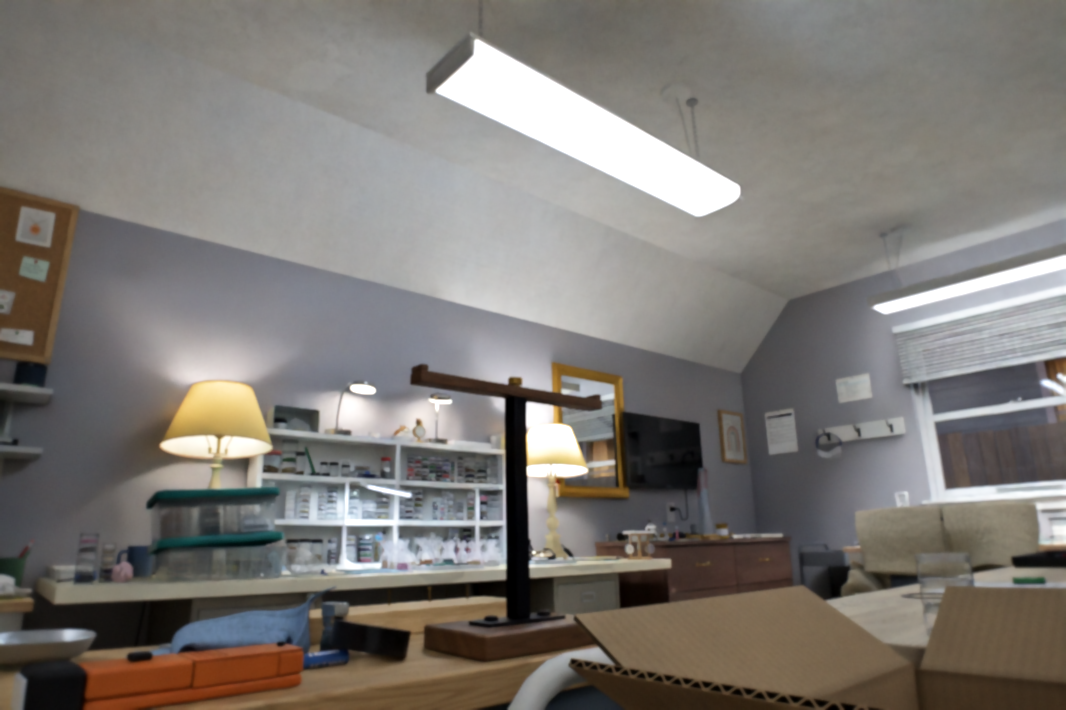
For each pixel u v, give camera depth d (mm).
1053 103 2527
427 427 3056
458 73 1716
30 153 2154
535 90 1799
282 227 2704
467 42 1652
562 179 3067
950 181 3114
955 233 3670
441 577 2290
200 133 2374
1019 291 3609
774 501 4532
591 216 3428
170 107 2284
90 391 2215
